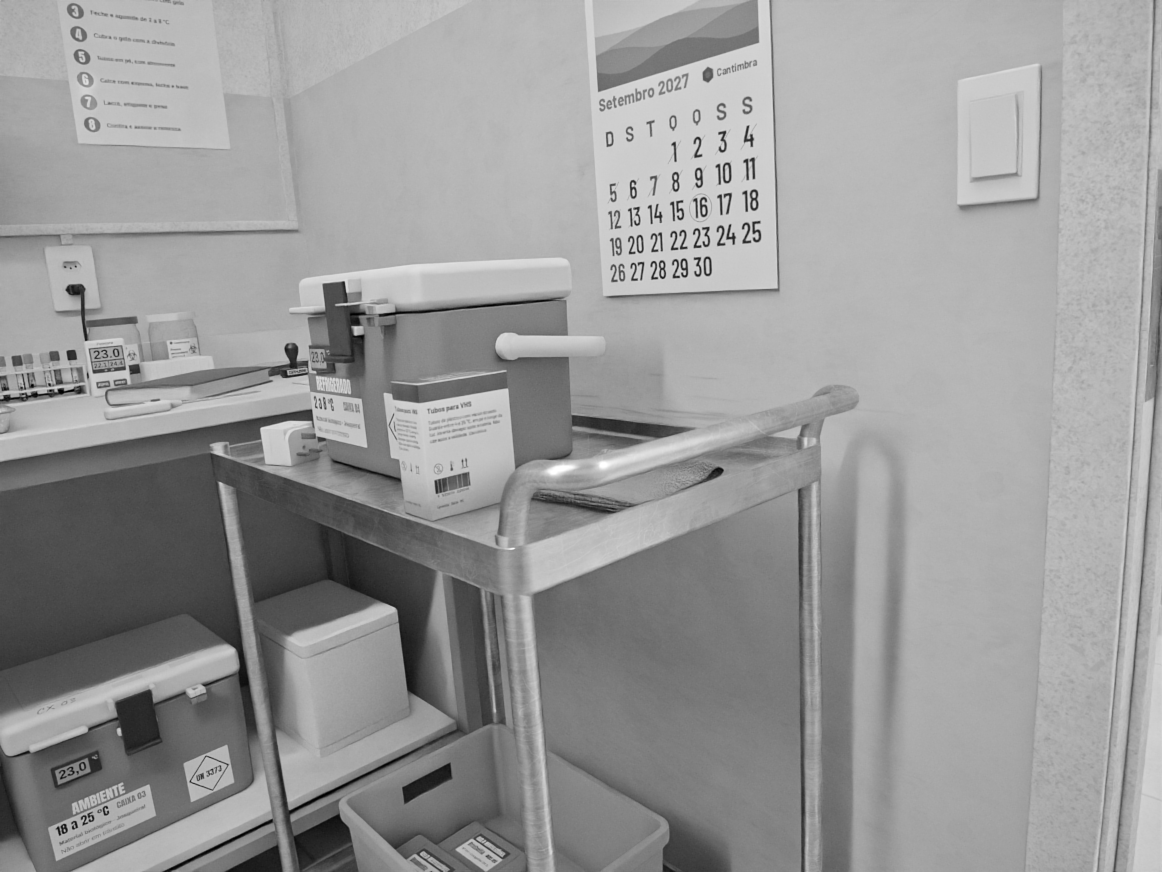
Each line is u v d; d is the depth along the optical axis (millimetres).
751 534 1063
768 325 985
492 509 780
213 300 1755
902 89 812
